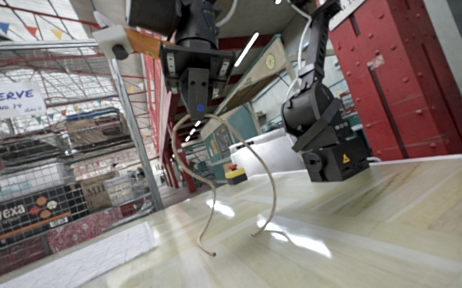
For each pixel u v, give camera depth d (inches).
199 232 14.33
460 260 5.14
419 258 5.56
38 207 47.10
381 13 36.85
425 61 37.11
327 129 14.88
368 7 38.46
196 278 8.36
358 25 40.72
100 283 11.51
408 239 6.40
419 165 12.54
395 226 7.26
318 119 13.96
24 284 16.75
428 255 5.57
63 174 52.05
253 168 81.81
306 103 14.74
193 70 9.42
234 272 7.83
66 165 55.95
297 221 10.46
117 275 11.75
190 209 24.54
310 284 5.89
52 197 45.77
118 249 16.82
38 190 48.61
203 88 10.00
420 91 35.24
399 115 38.87
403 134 39.20
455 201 7.64
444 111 36.46
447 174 10.08
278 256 7.87
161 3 9.53
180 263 10.32
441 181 9.54
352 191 11.97
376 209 8.89
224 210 18.20
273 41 132.00
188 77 10.12
